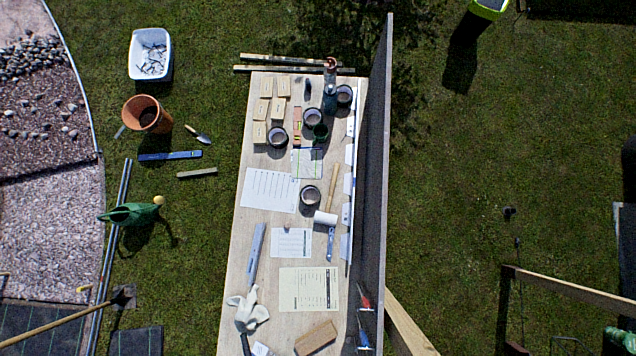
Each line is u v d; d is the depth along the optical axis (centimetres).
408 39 233.5
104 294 198.6
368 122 126.0
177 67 231.7
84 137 235.3
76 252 219.2
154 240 206.7
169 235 207.5
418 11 237.5
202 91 227.1
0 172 230.8
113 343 191.6
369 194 107.1
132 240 206.7
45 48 243.0
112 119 224.3
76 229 221.1
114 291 199.8
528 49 230.0
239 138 219.6
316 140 126.1
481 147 216.2
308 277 118.9
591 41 230.6
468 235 204.6
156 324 196.6
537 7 237.3
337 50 232.3
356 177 126.3
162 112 199.3
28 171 230.6
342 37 234.6
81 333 214.7
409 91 224.8
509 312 195.0
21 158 232.6
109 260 201.2
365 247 108.4
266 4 241.2
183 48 234.3
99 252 212.9
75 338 214.1
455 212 207.7
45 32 246.7
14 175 230.2
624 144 214.6
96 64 232.5
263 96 132.6
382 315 75.1
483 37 232.8
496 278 198.8
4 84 244.3
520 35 232.8
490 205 208.3
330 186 123.0
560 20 234.4
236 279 119.2
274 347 114.3
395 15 237.5
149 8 242.1
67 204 225.7
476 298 196.9
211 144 218.8
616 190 208.5
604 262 199.9
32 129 237.1
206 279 201.6
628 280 196.4
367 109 132.0
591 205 207.3
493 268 200.3
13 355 212.5
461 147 216.4
